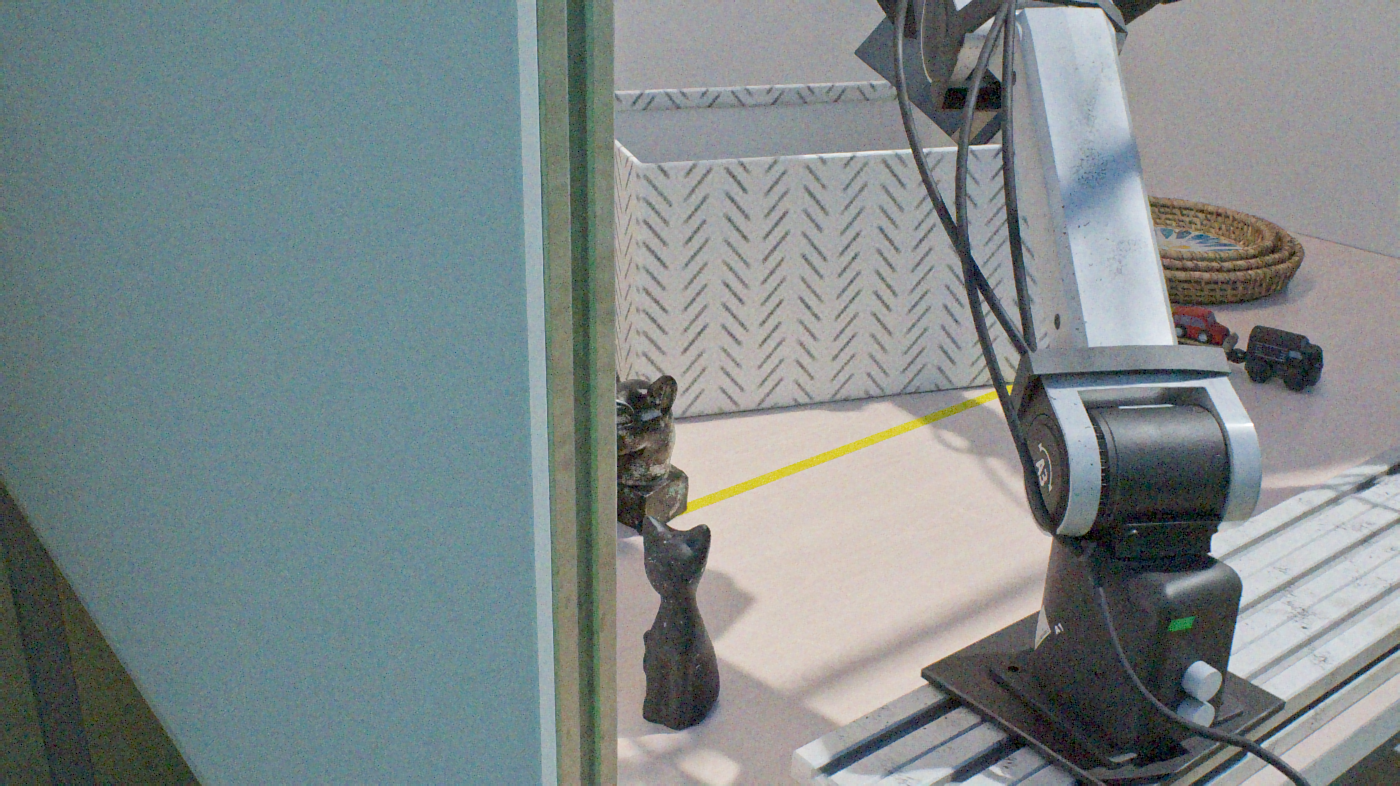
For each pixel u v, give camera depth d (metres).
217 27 0.417
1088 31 0.701
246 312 0.459
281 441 0.461
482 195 0.307
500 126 0.294
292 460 0.456
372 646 0.436
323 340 0.407
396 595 0.408
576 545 0.344
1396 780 1.903
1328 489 0.906
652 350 1.056
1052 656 0.665
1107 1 0.733
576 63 0.297
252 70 0.402
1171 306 1.362
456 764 0.402
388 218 0.350
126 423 0.635
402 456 0.380
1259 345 1.172
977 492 0.981
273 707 0.546
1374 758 0.798
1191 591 0.613
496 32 0.286
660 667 0.715
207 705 0.637
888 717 0.669
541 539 0.330
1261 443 1.066
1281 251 1.382
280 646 0.519
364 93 0.344
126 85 0.508
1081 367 0.629
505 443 0.327
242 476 0.506
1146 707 0.625
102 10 0.510
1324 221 1.581
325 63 0.359
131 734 1.654
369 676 0.445
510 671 0.356
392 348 0.368
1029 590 0.858
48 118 0.617
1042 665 0.674
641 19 1.428
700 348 1.067
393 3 0.320
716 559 0.886
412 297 0.350
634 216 1.019
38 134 0.640
